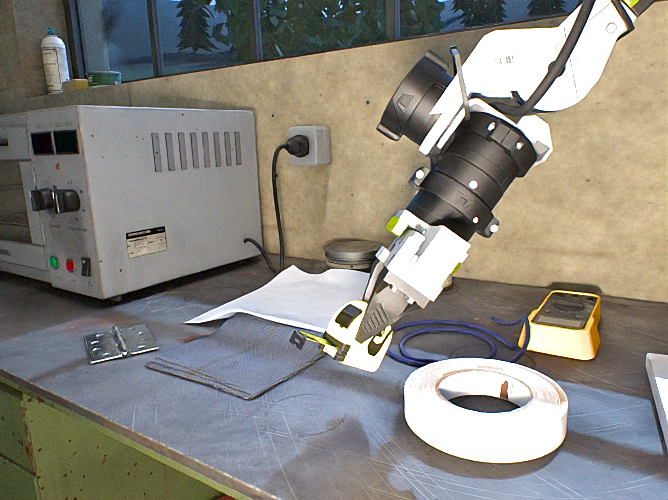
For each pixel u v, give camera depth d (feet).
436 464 1.281
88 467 2.415
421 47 2.862
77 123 2.409
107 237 2.567
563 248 2.640
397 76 2.975
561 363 1.813
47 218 2.735
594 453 1.301
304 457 1.328
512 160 1.295
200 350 1.976
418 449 1.345
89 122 2.440
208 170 3.055
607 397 1.571
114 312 2.552
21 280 3.250
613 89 2.384
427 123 1.314
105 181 2.532
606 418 1.457
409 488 1.197
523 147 1.274
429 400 1.424
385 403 1.583
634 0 1.133
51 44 5.216
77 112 2.395
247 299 2.679
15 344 2.177
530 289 2.680
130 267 2.687
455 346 1.991
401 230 1.330
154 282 2.816
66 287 2.760
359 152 3.213
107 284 2.590
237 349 1.993
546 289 2.670
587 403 1.541
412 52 2.896
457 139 1.356
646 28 2.271
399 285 1.192
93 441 2.424
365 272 2.900
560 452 1.310
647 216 2.404
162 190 2.805
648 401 1.539
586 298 2.183
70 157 2.498
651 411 1.485
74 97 4.844
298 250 3.645
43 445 2.233
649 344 1.945
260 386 1.683
